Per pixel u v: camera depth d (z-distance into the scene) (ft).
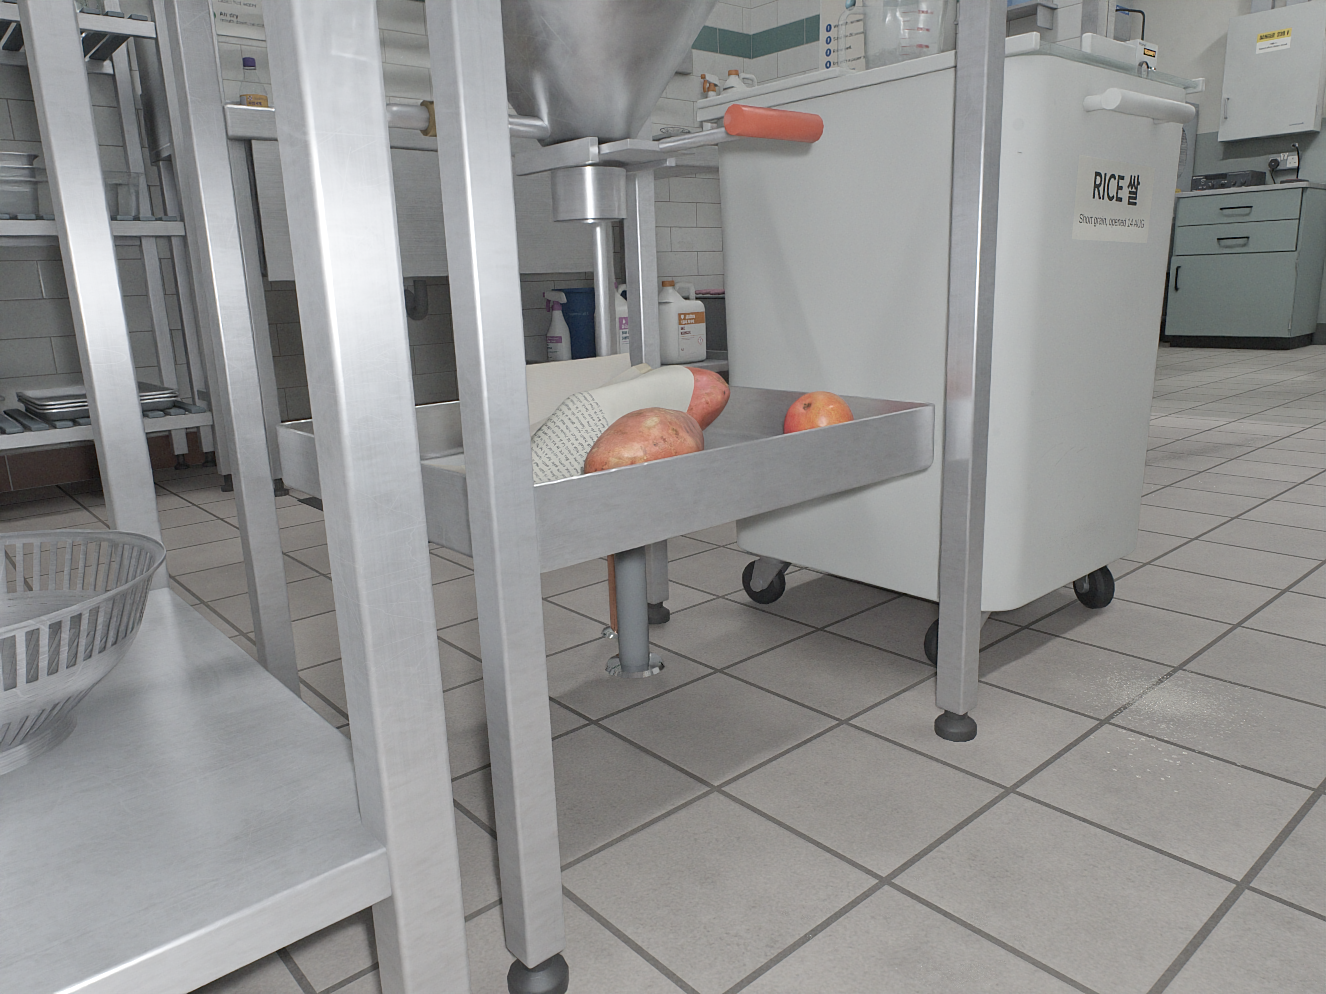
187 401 9.050
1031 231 3.271
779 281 4.055
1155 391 11.755
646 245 4.094
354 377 1.455
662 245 12.643
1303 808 2.784
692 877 2.571
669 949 2.298
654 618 4.460
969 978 2.168
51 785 1.890
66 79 2.766
